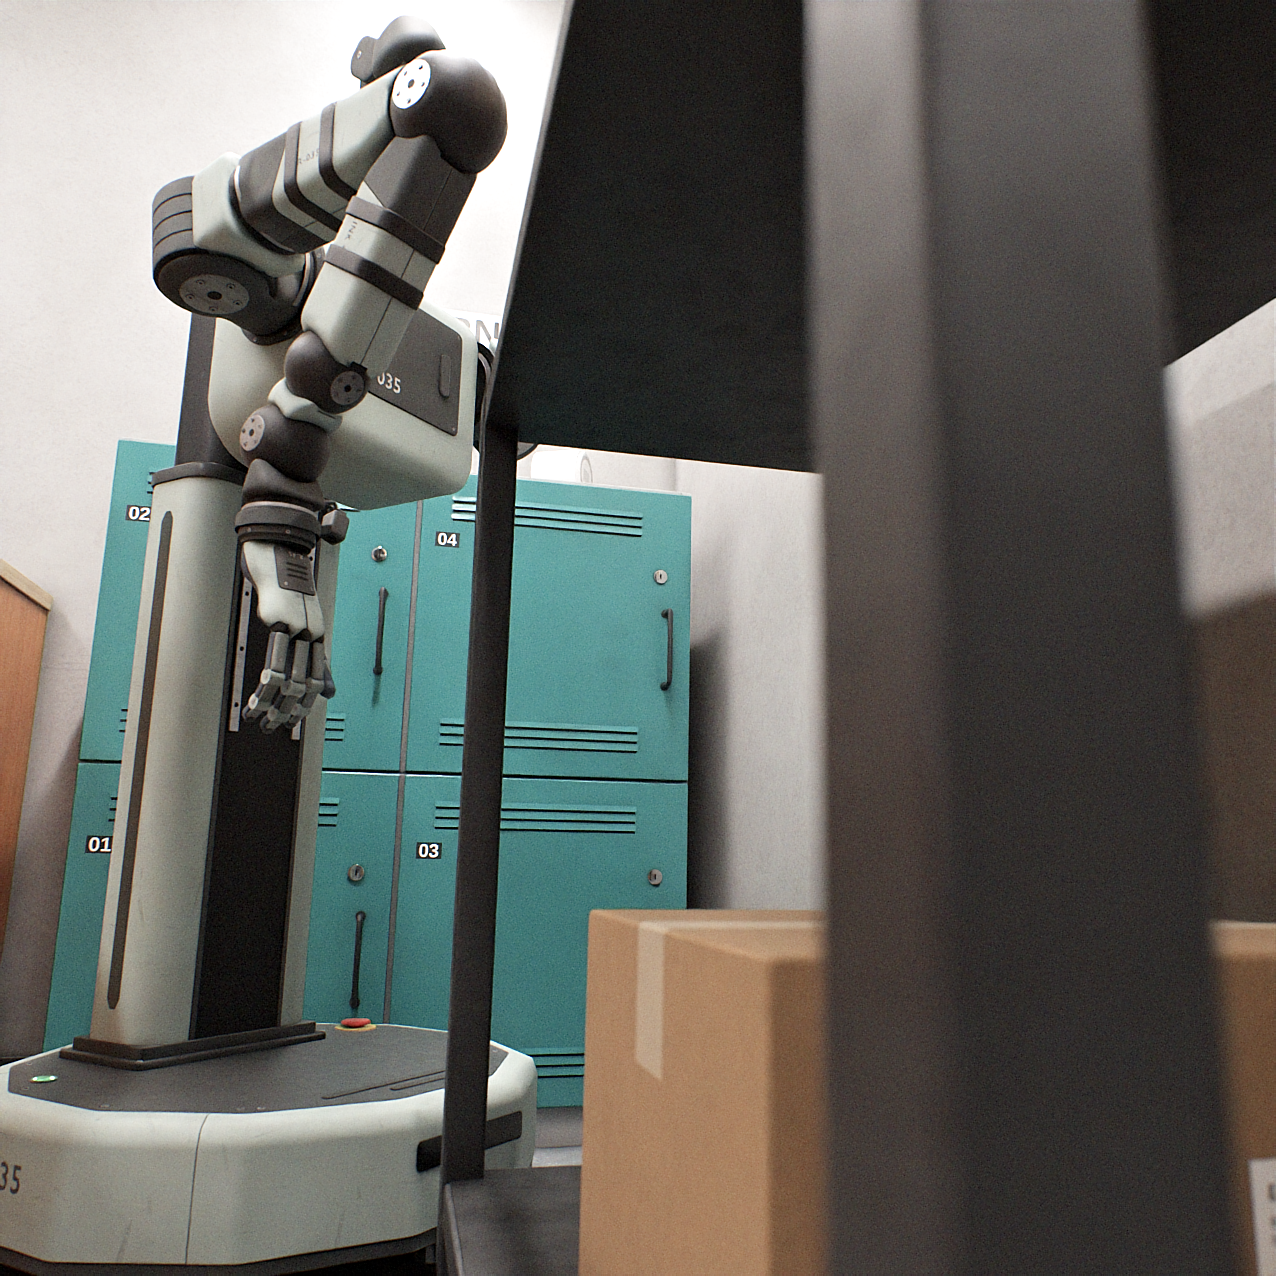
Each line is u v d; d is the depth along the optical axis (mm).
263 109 2369
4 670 1855
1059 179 112
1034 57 114
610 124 513
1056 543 103
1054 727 99
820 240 132
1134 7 119
